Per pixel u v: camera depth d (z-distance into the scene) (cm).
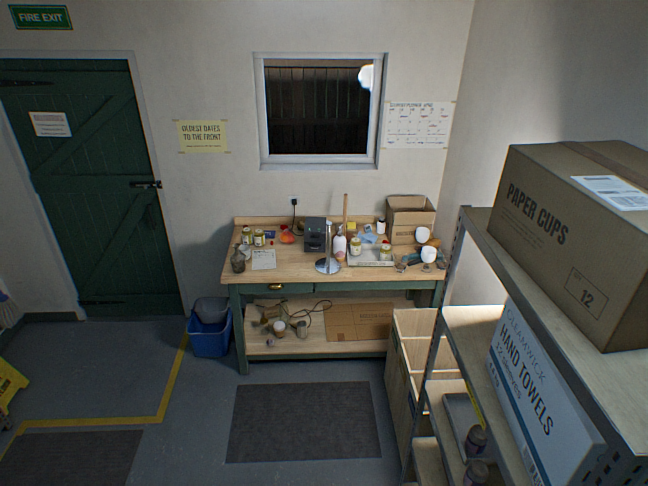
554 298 90.2
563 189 85.2
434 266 251.1
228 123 252.1
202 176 270.1
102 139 256.3
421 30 229.2
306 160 280.2
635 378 73.6
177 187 273.4
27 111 245.2
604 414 67.8
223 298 316.8
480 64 216.3
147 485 224.9
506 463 102.2
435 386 171.1
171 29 223.3
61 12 216.3
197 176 269.9
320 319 306.0
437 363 244.4
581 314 82.6
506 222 106.5
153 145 257.2
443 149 267.7
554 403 89.0
